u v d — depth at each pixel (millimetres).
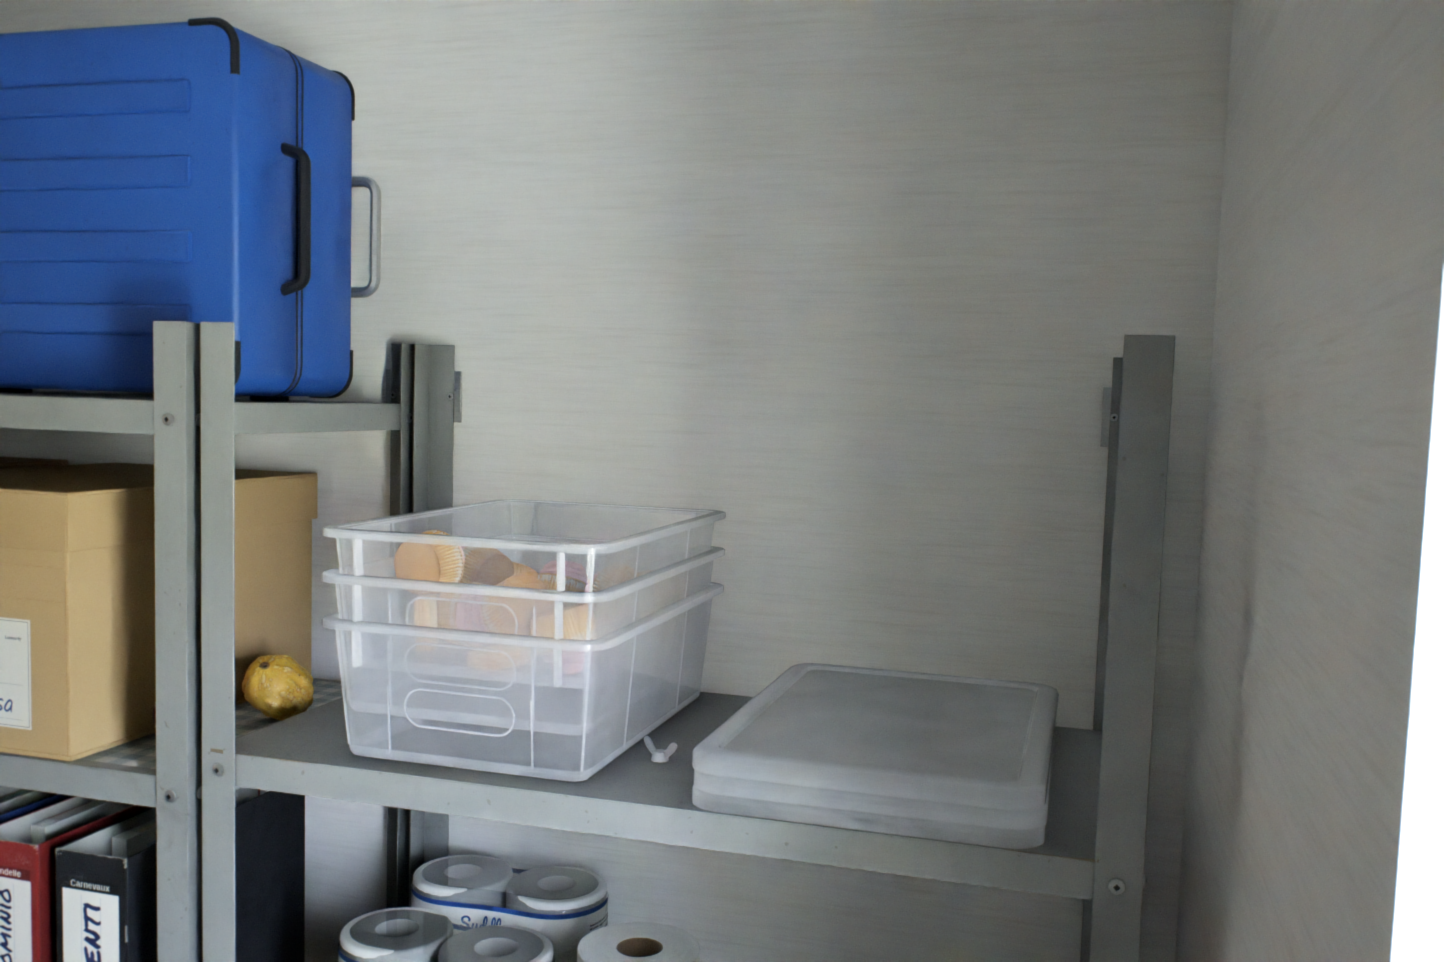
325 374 1335
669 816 1003
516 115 1437
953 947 1362
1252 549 879
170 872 1141
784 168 1355
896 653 1357
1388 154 527
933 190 1312
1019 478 1308
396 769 1082
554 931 1304
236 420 1172
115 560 1215
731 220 1375
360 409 1370
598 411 1434
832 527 1367
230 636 1105
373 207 1365
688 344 1398
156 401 1109
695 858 1439
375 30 1479
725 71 1365
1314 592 640
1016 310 1297
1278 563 761
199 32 1180
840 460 1360
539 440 1457
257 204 1212
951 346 1318
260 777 1109
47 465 1592
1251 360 940
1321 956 576
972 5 1288
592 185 1417
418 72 1467
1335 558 592
